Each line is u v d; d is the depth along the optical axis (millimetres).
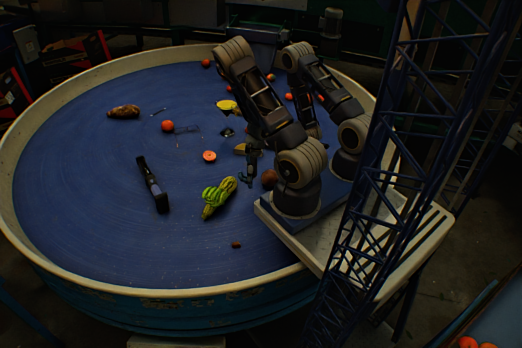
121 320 1014
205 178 1407
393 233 571
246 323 1098
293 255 1116
